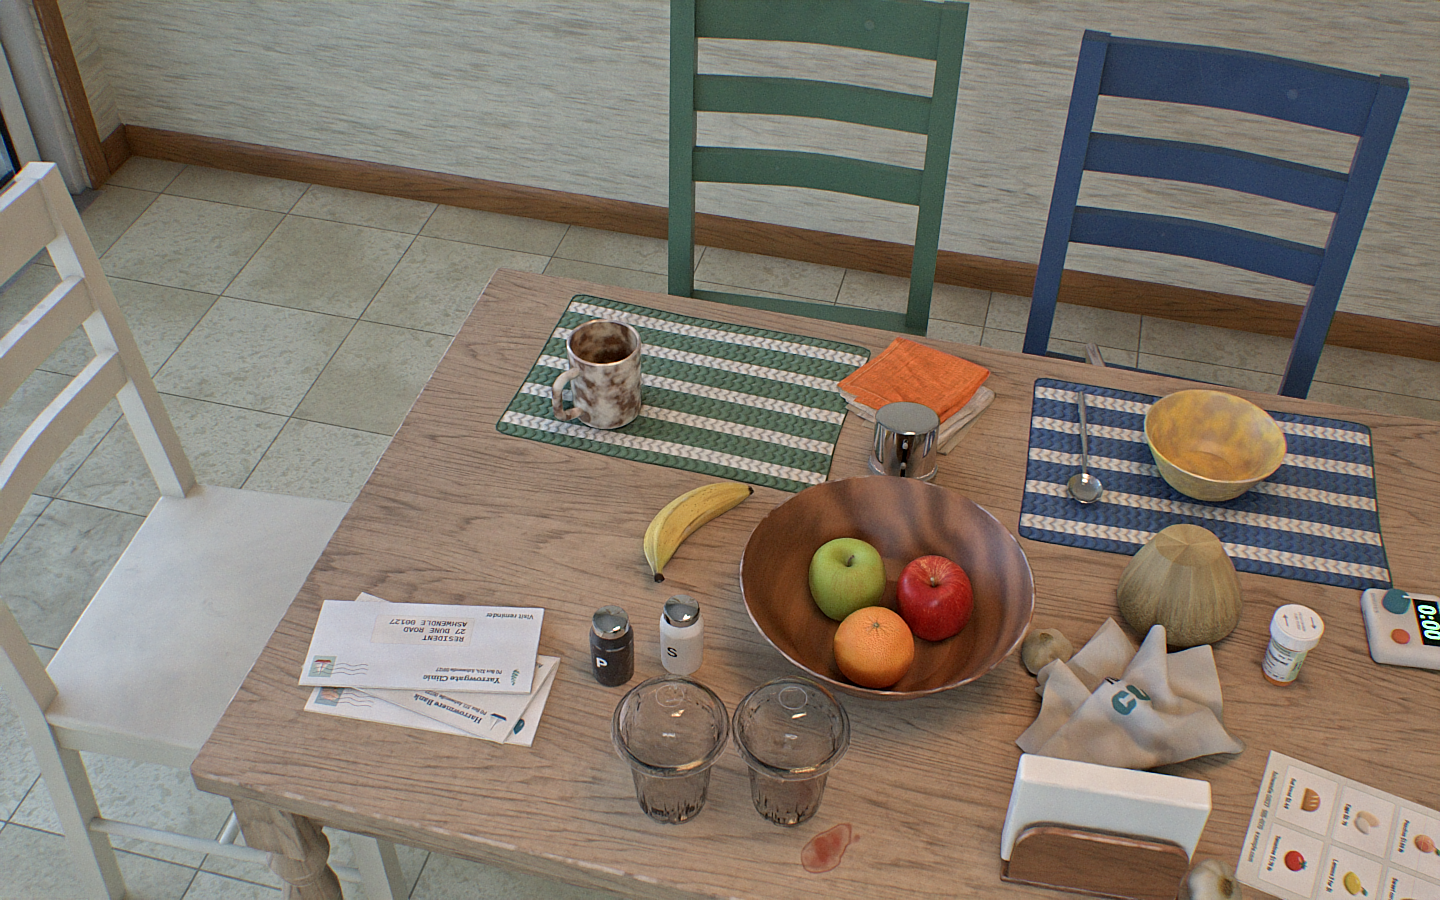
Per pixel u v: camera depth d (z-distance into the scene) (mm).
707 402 1755
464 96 3182
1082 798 1235
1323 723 1434
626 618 1417
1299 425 1736
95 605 1917
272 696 1446
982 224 3074
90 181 3386
